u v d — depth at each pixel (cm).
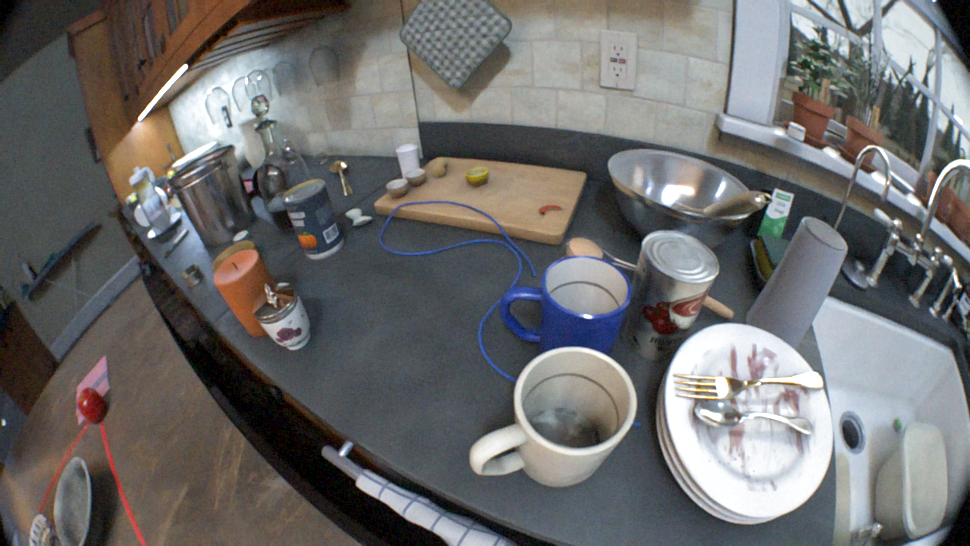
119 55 77.8
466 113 70.1
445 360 34.8
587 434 26.1
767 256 35.9
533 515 21.8
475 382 32.4
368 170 81.6
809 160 35.1
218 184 55.1
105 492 22.9
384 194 68.4
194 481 30.3
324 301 43.7
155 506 25.2
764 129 38.1
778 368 24.0
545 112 61.9
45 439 23.3
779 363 24.2
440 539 86.6
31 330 103.1
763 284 35.7
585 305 34.4
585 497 22.4
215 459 33.7
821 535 11.4
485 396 31.1
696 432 21.4
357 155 93.4
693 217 35.0
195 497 28.4
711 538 16.7
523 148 68.4
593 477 23.6
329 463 108.7
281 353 36.8
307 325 37.0
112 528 18.4
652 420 26.6
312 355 36.4
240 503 29.3
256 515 28.4
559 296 33.5
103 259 197.8
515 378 32.4
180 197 51.6
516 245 49.6
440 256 49.2
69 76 92.0
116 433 33.0
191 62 58.5
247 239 60.1
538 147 66.6
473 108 68.5
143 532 20.9
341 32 67.3
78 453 26.0
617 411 21.7
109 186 188.5
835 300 35.6
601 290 31.9
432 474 25.3
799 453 16.9
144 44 59.2
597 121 58.0
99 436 31.2
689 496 19.1
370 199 67.3
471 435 28.0
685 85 44.9
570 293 33.7
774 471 17.0
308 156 103.2
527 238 50.0
